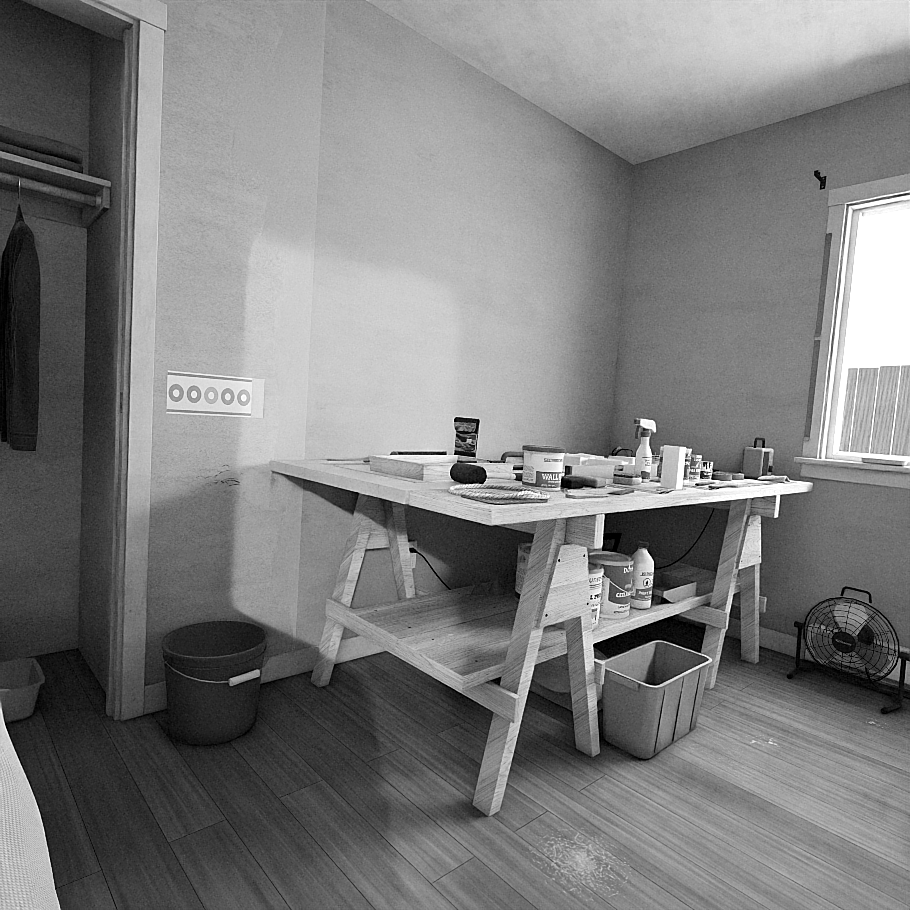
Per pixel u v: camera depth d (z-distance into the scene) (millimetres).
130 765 1591
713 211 2984
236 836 1357
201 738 1698
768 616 2790
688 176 3080
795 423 2706
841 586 2571
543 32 2238
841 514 2571
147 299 1738
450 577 2683
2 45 1975
